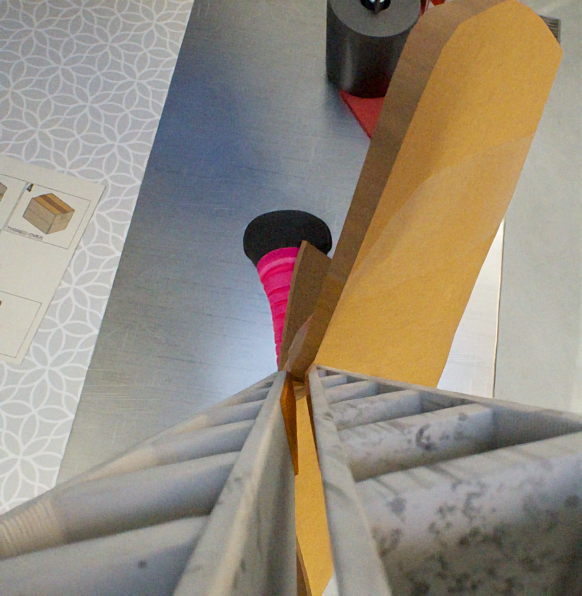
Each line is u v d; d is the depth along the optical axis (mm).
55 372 236
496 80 94
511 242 1181
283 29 301
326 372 92
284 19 303
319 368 98
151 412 237
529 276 1163
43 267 247
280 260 213
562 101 1302
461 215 143
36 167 260
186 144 275
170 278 255
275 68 294
